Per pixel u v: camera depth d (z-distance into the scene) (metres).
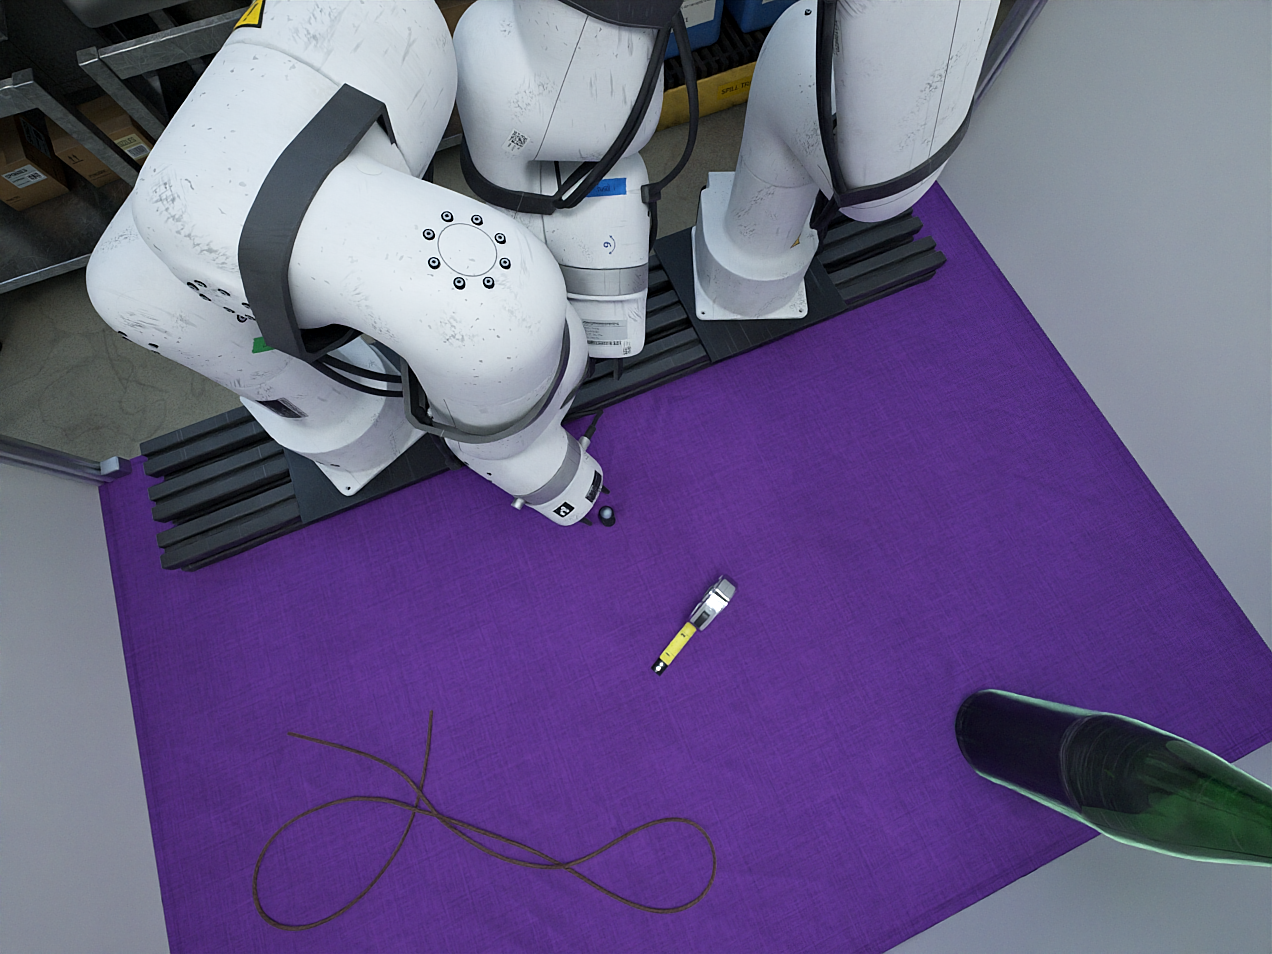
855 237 0.660
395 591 0.577
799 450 0.620
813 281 0.628
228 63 0.192
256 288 0.193
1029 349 0.655
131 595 0.577
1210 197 0.463
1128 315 0.563
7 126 1.359
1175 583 0.578
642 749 0.535
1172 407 0.557
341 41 0.202
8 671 0.455
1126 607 0.572
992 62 0.574
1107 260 0.561
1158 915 0.410
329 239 0.187
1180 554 0.587
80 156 1.363
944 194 0.718
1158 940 0.392
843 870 0.506
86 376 1.508
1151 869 0.452
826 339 0.659
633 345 0.455
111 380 1.504
